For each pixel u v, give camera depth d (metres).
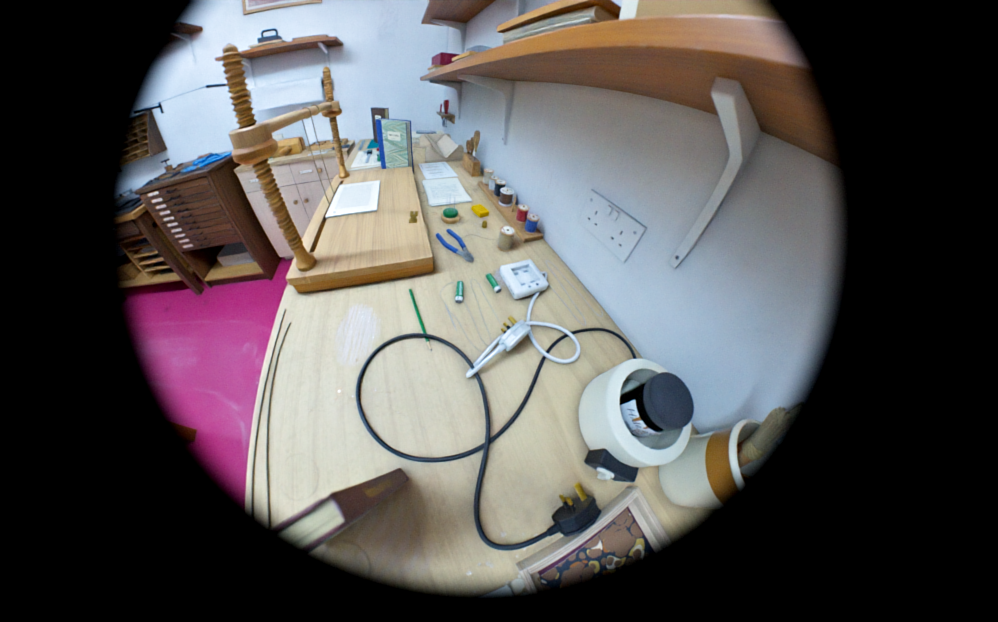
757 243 0.155
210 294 1.025
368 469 0.169
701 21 0.055
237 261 1.195
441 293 0.426
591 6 0.149
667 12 0.084
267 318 1.044
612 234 0.379
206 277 1.027
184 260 0.931
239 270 1.171
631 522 0.113
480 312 0.398
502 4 0.565
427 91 1.437
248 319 0.992
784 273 0.124
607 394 0.209
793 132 0.078
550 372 0.307
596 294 0.443
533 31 0.231
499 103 0.739
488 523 0.134
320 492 0.129
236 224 0.968
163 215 0.650
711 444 0.122
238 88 0.162
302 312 0.335
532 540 0.107
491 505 0.152
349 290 0.399
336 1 0.834
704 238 0.223
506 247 0.543
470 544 0.113
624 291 0.370
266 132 0.214
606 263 0.410
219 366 0.694
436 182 0.845
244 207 1.060
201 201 0.768
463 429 0.231
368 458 0.180
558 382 0.293
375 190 0.637
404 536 0.112
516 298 0.423
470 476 0.181
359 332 0.330
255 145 0.203
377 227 0.494
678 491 0.117
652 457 0.138
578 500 0.144
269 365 0.237
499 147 0.801
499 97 0.730
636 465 0.146
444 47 1.274
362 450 0.186
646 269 0.321
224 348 0.786
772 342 0.128
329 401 0.227
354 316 0.353
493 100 0.780
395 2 0.973
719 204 0.186
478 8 0.684
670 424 0.141
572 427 0.234
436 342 0.339
